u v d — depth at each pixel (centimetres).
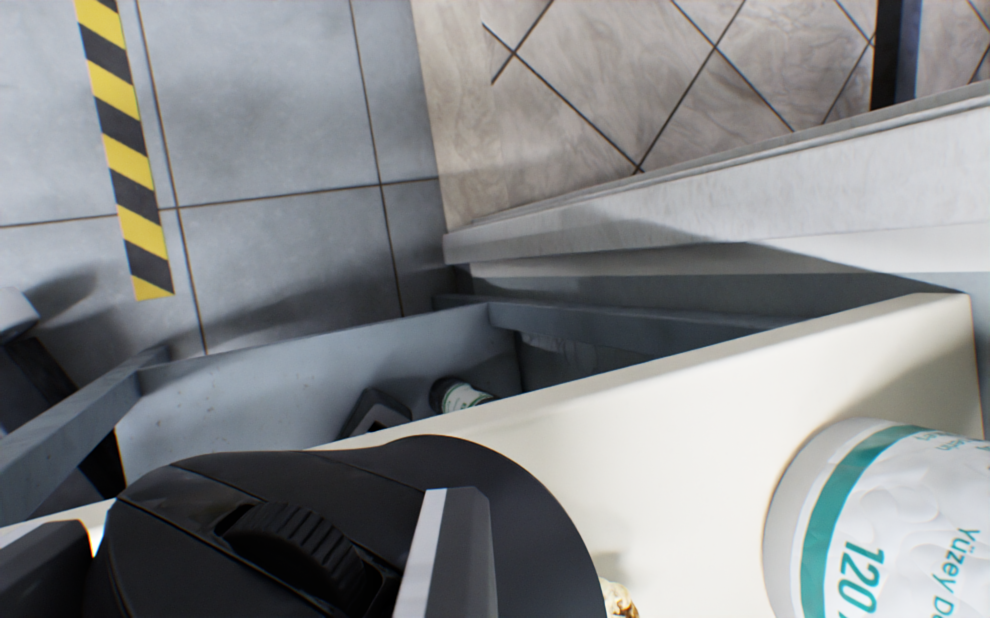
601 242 57.9
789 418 25.6
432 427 21.1
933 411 29.0
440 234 104.7
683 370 23.7
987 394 30.2
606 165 116.5
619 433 22.5
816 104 136.3
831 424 26.5
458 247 96.9
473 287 97.9
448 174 105.0
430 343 76.7
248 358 68.9
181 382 66.4
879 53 128.2
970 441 22.4
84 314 85.6
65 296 84.8
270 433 69.9
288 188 95.4
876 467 22.4
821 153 35.1
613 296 60.3
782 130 132.8
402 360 75.4
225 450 68.2
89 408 46.1
